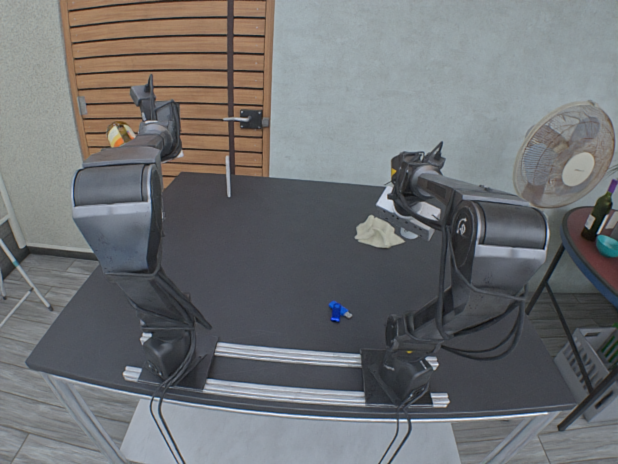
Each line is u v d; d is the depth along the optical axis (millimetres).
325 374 634
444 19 1296
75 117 1579
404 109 1524
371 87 1477
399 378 553
